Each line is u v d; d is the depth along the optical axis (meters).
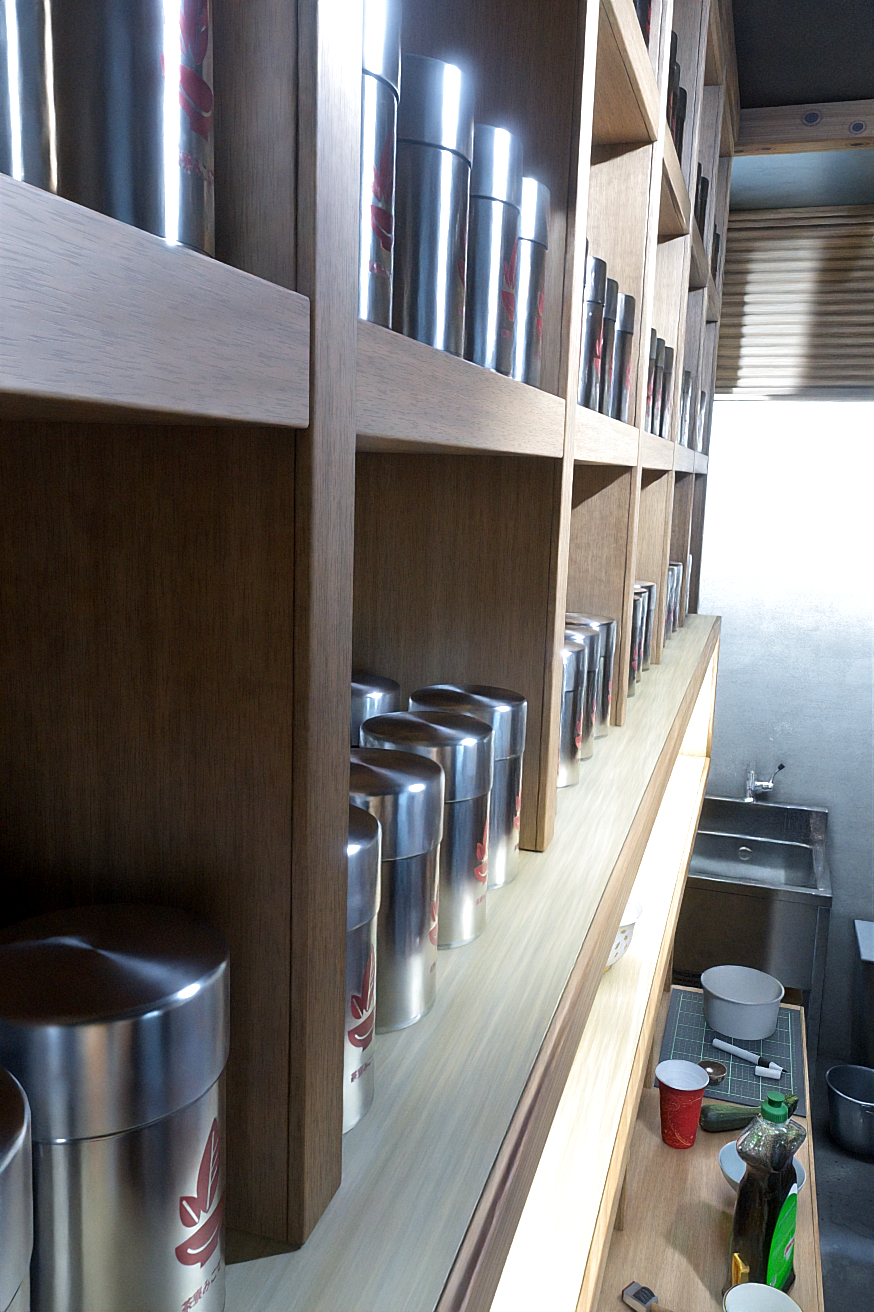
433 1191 0.343
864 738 3.076
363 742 0.513
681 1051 1.892
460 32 0.591
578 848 0.659
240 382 0.238
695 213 1.430
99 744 0.311
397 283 0.394
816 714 3.105
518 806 0.598
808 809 3.114
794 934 2.785
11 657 0.315
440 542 0.639
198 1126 0.264
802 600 3.069
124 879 0.315
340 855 0.318
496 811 0.581
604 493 0.954
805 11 1.476
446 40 0.594
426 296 0.399
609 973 1.024
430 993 0.452
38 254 0.171
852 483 2.983
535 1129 0.386
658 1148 1.624
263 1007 0.308
